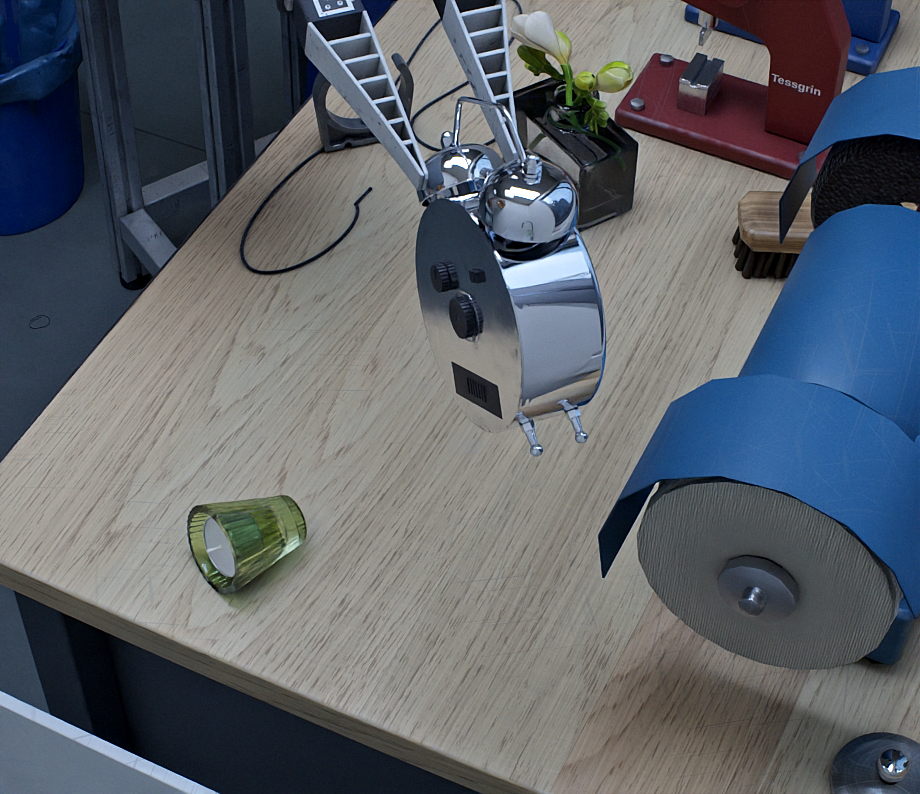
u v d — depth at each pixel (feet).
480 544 3.834
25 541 3.811
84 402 4.081
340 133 4.655
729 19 4.491
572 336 2.761
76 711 4.275
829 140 3.680
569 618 3.710
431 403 4.099
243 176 4.610
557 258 2.752
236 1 5.897
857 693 3.593
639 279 4.380
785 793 3.436
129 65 9.178
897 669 3.632
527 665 3.631
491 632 3.683
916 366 3.295
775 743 3.513
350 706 3.557
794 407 3.055
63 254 8.223
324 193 4.568
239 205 4.533
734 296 4.348
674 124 4.698
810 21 4.386
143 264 7.687
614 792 3.435
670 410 3.246
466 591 3.751
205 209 8.439
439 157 2.910
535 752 3.494
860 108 3.700
